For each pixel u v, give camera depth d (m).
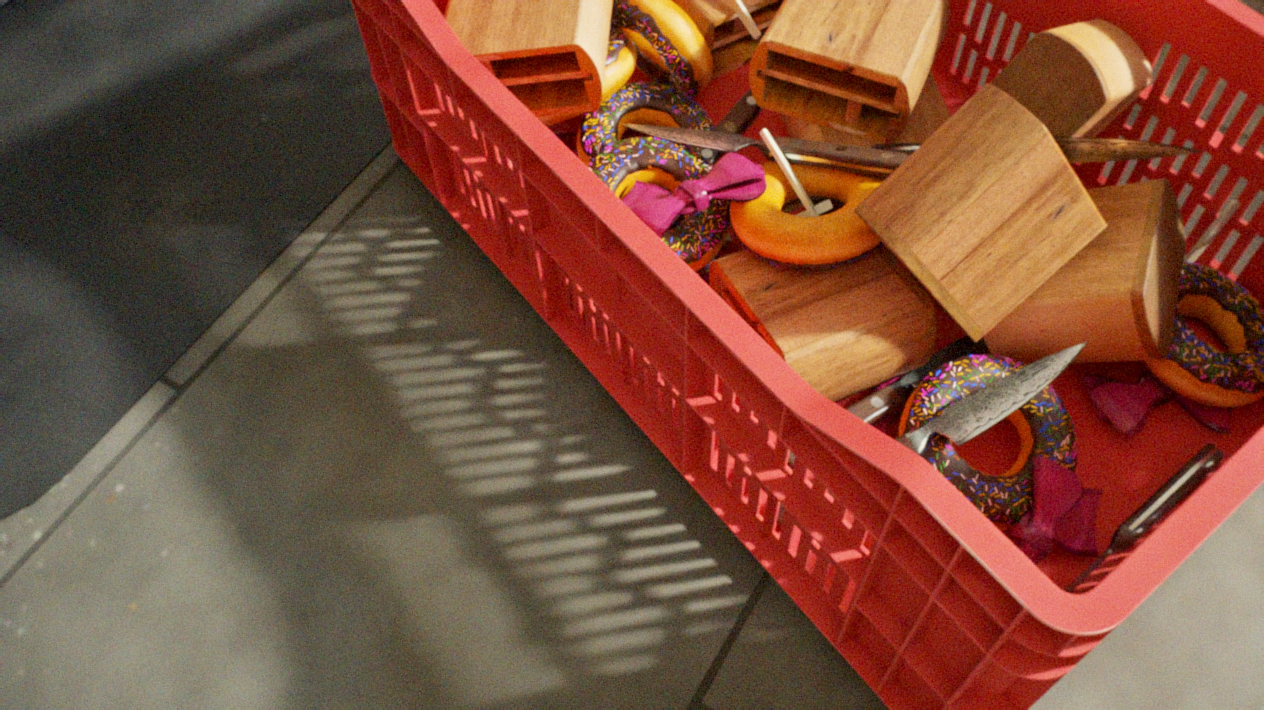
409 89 0.707
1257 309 0.656
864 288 0.620
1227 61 0.610
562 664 0.587
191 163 0.801
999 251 0.573
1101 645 0.585
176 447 0.667
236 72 0.856
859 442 0.430
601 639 0.594
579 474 0.651
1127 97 0.633
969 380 0.610
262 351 0.706
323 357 0.703
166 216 0.772
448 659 0.590
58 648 0.596
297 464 0.659
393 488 0.648
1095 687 0.573
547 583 0.613
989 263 0.576
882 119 0.703
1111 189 0.636
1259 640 0.584
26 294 0.735
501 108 0.561
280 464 0.659
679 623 0.598
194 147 0.810
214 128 0.821
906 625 0.510
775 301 0.619
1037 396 0.608
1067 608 0.379
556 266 0.659
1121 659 0.581
